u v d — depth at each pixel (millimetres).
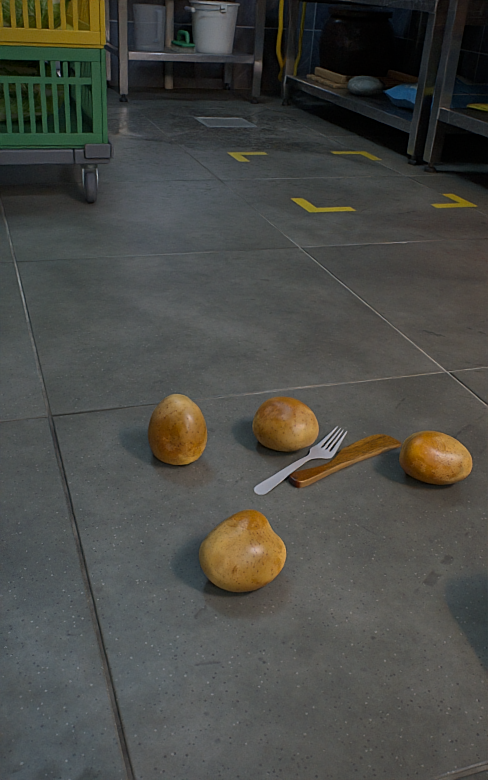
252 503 863
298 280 1500
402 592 753
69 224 1722
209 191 2053
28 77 1692
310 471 910
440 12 2277
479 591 761
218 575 715
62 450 932
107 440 958
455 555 807
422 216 1968
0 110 1919
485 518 866
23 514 821
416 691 649
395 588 757
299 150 2602
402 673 665
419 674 665
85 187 1840
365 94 2936
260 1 3242
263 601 730
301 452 961
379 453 969
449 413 1073
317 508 863
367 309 1391
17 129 1892
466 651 691
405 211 2000
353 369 1175
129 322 1275
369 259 1639
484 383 1161
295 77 3340
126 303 1345
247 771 574
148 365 1143
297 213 1918
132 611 708
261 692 638
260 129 2909
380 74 3674
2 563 753
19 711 607
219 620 705
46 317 1272
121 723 605
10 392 1047
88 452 932
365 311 1382
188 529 816
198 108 3240
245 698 632
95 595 723
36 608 704
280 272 1533
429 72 2369
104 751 581
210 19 3250
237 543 718
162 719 609
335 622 712
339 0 3318
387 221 1906
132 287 1413
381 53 3597
